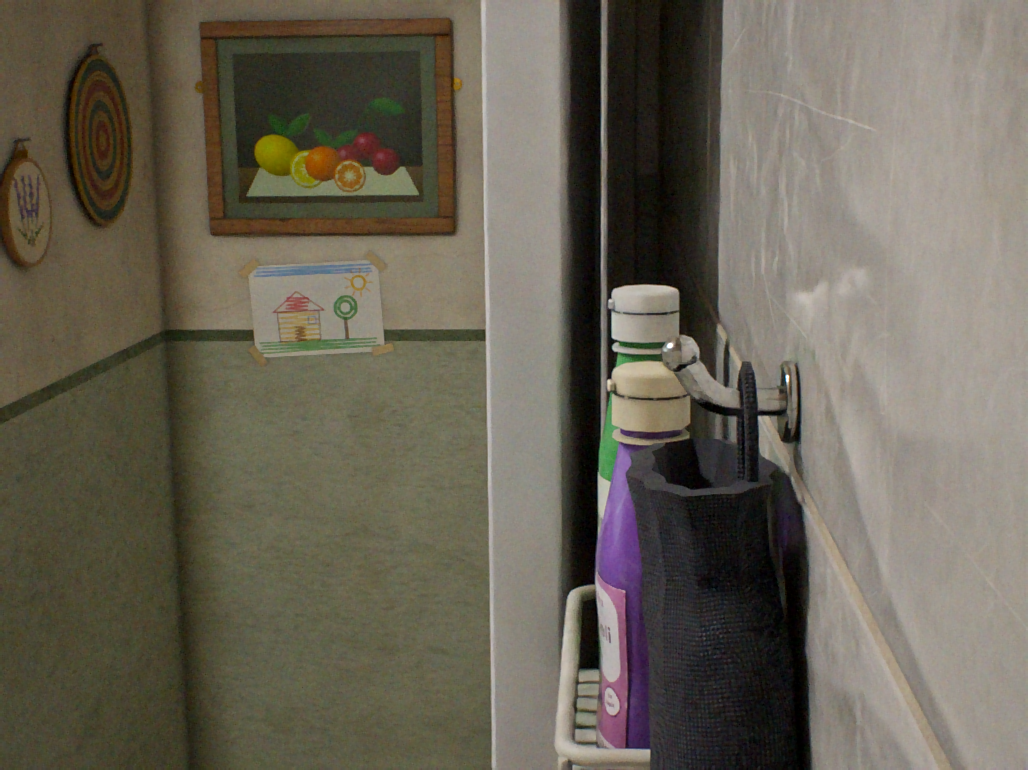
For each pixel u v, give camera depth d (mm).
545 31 713
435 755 3066
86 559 2490
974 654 219
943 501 240
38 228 2237
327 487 2968
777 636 415
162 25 2811
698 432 910
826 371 370
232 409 2950
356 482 2962
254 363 2928
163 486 2918
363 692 3050
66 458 2398
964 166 226
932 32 248
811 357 398
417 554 2983
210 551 3012
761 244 532
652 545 443
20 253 2169
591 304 1383
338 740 3074
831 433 362
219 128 2822
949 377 235
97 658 2544
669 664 418
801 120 420
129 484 2712
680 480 503
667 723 419
